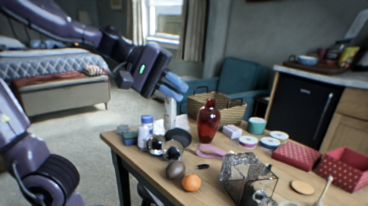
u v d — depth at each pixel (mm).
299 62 1757
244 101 2256
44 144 408
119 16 4381
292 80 1805
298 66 1710
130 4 3756
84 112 3489
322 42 2019
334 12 1932
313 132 1819
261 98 2326
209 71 2899
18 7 367
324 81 1586
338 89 1579
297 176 832
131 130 1101
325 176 821
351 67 1838
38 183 388
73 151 2530
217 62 2882
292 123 1932
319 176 839
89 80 3210
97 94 3380
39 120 3205
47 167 398
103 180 2124
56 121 3184
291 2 2118
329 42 1985
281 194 744
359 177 722
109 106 3740
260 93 2365
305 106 1798
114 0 4314
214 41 2696
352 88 1492
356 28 1860
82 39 443
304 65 1680
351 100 1515
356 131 1556
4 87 350
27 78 3034
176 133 931
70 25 415
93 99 3385
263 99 2301
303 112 1827
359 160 825
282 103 1941
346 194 758
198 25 2871
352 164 850
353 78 1521
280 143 1042
